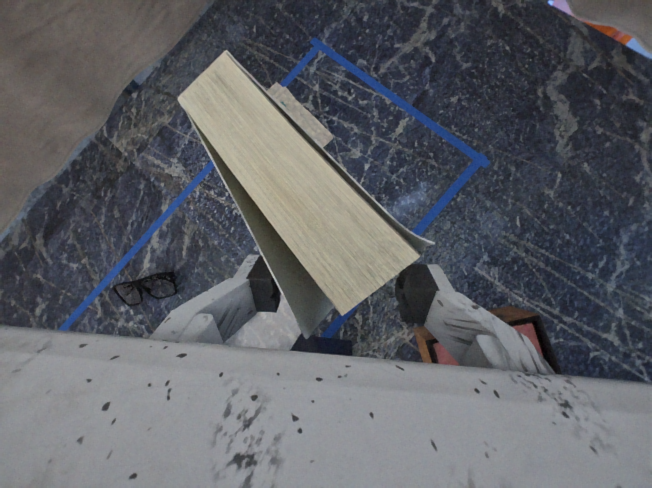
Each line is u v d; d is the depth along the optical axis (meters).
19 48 0.415
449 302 0.070
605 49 0.460
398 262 0.068
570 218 0.434
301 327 0.073
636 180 0.428
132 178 0.552
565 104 0.457
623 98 0.446
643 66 0.448
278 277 0.078
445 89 0.488
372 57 0.515
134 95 0.578
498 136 0.465
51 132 0.527
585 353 0.407
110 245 0.539
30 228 0.570
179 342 0.050
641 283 0.409
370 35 0.521
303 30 0.543
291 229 0.076
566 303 0.419
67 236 0.555
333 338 0.458
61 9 0.429
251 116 0.087
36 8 0.408
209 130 0.087
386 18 0.521
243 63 0.552
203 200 0.525
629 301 0.408
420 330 0.423
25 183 0.558
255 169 0.081
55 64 0.463
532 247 0.436
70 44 0.466
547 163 0.449
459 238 0.452
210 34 0.571
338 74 0.520
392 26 0.518
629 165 0.432
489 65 0.483
